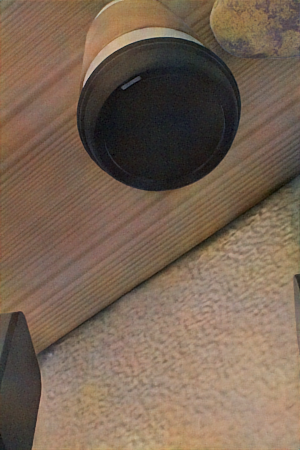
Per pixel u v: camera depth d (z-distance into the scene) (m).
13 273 0.460
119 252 0.462
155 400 0.409
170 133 0.302
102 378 0.448
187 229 0.460
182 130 0.302
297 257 0.411
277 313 0.394
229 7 0.361
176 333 0.434
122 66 0.286
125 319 0.472
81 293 0.476
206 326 0.422
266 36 0.362
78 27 0.380
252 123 0.425
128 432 0.405
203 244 0.471
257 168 0.442
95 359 0.464
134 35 0.302
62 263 0.461
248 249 0.441
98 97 0.288
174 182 0.313
